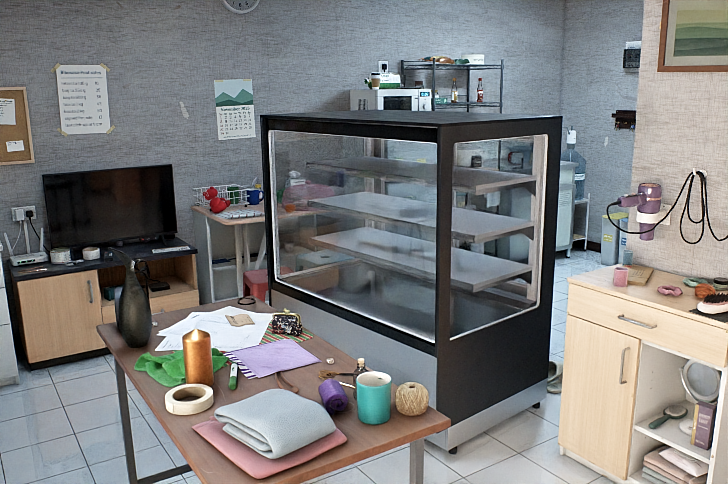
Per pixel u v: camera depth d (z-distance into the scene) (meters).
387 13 4.724
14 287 3.539
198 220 4.117
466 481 2.465
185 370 1.633
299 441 1.302
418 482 1.534
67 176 3.581
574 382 2.489
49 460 2.626
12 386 3.291
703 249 2.366
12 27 3.450
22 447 2.722
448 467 2.559
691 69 2.289
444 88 5.139
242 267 4.439
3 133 3.513
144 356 1.755
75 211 3.638
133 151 3.926
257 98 4.300
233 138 4.260
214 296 4.365
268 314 2.160
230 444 1.347
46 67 3.578
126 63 3.808
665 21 2.345
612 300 2.292
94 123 3.767
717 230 2.312
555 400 3.086
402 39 4.837
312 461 1.311
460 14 5.090
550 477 2.479
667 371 2.364
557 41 5.736
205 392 1.560
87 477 2.510
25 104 3.541
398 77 4.571
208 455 1.336
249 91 4.259
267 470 1.252
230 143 4.256
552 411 2.983
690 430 2.229
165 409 1.530
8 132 3.526
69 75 3.645
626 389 2.290
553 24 5.670
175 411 1.505
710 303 2.005
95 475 2.524
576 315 2.438
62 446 2.731
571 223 5.498
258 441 1.310
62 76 3.626
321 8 4.430
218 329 2.025
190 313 2.181
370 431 1.423
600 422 2.408
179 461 2.620
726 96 2.218
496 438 2.764
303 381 1.670
